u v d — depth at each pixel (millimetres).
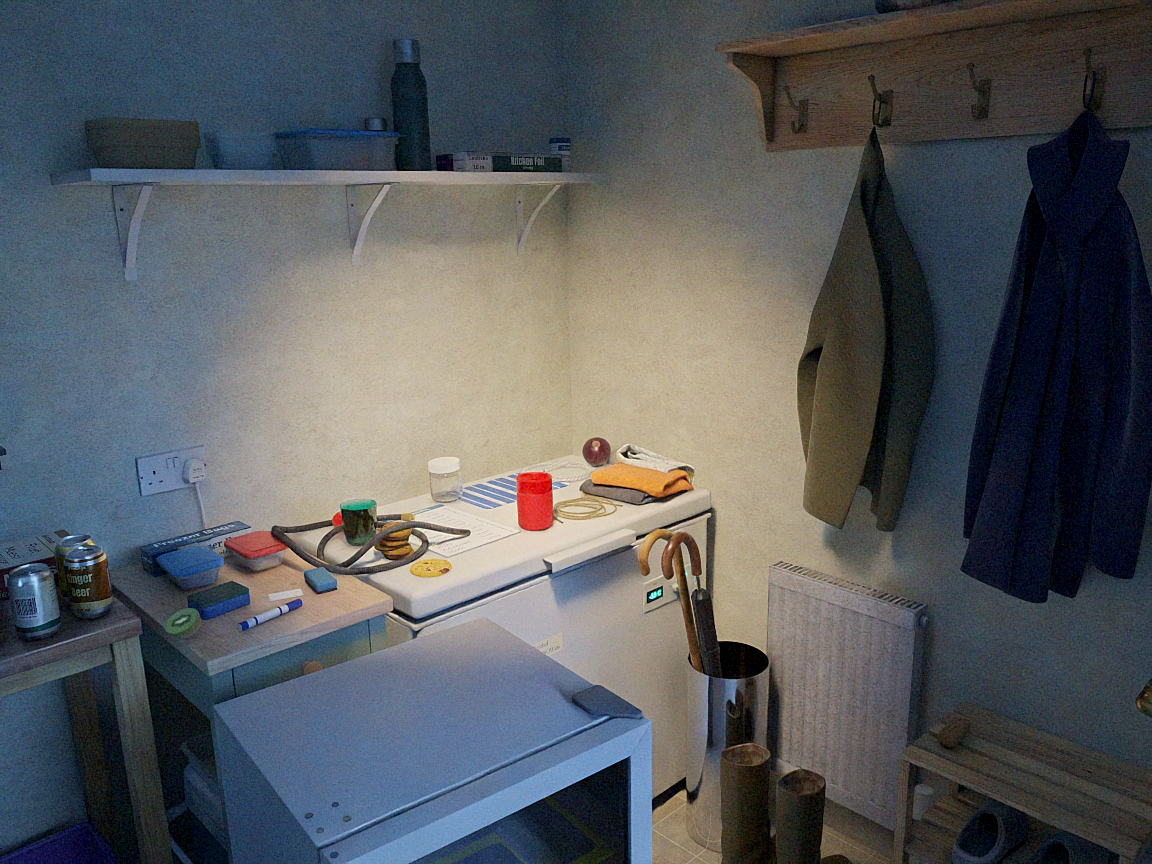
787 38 1837
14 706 1863
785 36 1839
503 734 1289
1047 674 1898
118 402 1905
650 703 2353
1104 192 1573
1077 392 1684
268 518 2180
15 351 1761
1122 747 1817
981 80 1754
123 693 1597
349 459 2305
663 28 2297
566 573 2060
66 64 1741
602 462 2590
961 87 1786
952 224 1868
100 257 1836
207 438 2046
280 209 2076
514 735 1286
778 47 1920
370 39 2158
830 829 2369
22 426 1790
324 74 2095
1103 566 1694
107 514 1926
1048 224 1623
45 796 1933
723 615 2518
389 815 1128
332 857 1050
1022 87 1707
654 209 2427
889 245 1886
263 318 2090
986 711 1974
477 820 1151
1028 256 1711
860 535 2158
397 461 2405
